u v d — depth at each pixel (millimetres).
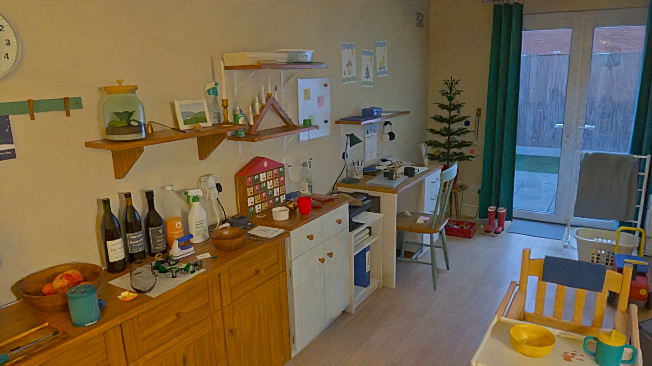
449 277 3464
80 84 1685
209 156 2290
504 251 3927
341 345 2632
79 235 1748
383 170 3454
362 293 3126
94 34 1707
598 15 3980
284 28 2683
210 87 2157
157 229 1908
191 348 1769
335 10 3134
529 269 1657
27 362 1214
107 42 1756
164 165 2060
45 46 1560
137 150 1729
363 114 3493
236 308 1966
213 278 1826
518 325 1351
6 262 1529
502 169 4434
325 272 2633
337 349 2594
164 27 1973
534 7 4152
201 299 1788
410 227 3264
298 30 2802
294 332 2438
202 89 2201
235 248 1981
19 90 1505
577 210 3945
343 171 3484
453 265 3676
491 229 4407
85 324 1384
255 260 2042
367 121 3267
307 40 2894
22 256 1573
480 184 4806
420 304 3074
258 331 2126
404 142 4460
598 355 1216
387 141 3969
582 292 1578
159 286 1656
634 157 3643
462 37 4560
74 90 1668
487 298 3125
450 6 4551
